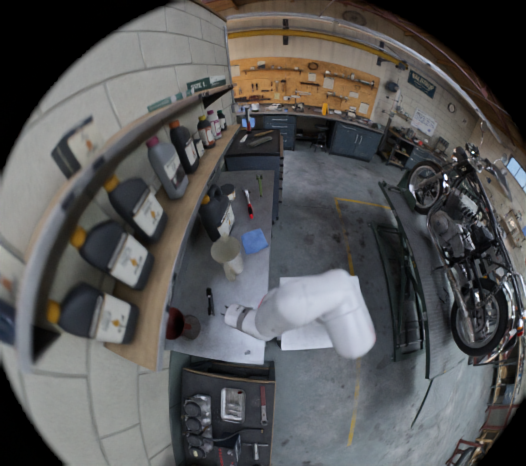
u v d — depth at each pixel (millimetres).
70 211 167
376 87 1482
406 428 849
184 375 651
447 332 813
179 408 576
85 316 155
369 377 1252
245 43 954
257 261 812
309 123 2815
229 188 938
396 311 1488
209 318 697
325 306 243
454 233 752
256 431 533
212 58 424
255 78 1802
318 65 1384
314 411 1150
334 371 1318
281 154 1191
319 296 240
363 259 1813
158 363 268
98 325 185
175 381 610
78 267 214
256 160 1175
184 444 458
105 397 205
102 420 146
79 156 89
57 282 146
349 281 274
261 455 461
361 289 1658
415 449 595
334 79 1630
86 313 158
